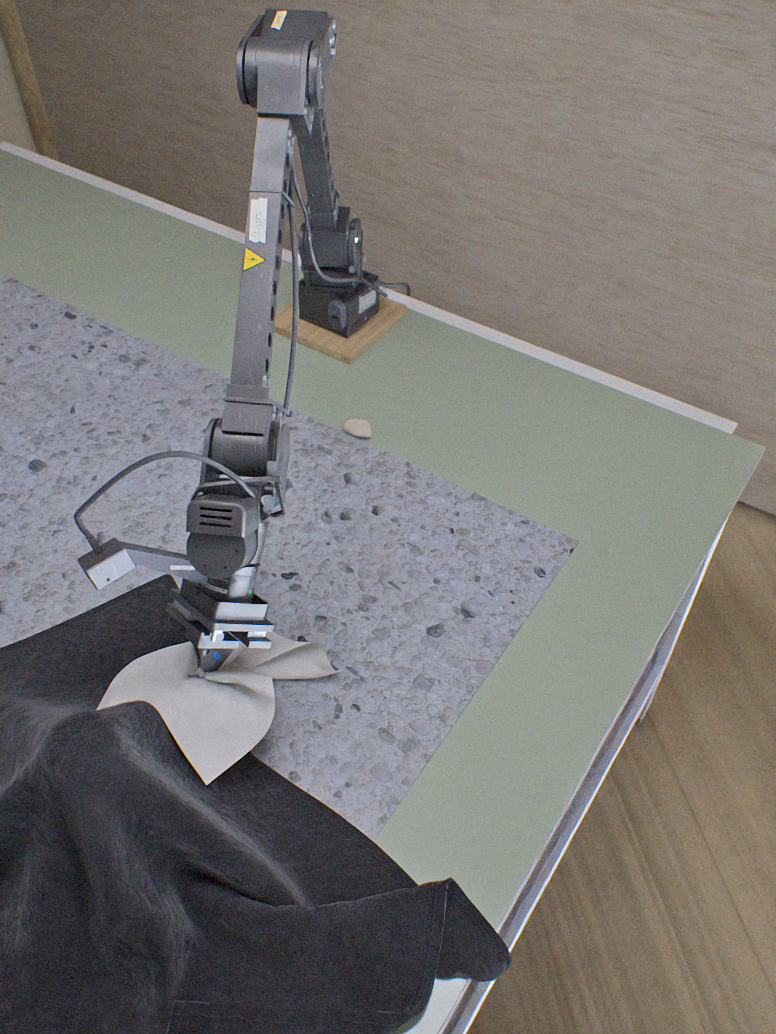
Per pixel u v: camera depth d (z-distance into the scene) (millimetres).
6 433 1312
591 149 1847
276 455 896
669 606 1109
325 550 1166
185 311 1510
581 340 2165
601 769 1510
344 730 997
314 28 991
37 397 1364
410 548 1168
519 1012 1479
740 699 1861
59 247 1638
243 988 821
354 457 1278
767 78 1585
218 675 941
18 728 906
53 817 820
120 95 2504
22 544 1174
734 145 1687
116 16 2329
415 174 2126
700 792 1728
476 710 1015
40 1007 811
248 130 2326
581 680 1040
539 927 1566
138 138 2574
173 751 884
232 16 2129
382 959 826
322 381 1391
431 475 1255
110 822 810
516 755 978
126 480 1249
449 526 1193
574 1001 1489
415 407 1351
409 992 817
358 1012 796
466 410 1346
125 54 2396
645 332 2052
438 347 1445
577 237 1994
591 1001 1489
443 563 1152
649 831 1678
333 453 1284
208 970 831
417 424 1326
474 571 1143
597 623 1092
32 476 1255
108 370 1406
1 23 2586
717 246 1830
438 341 1455
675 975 1515
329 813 930
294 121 945
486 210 2080
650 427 1321
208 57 2247
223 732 912
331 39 985
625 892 1605
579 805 1469
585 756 977
